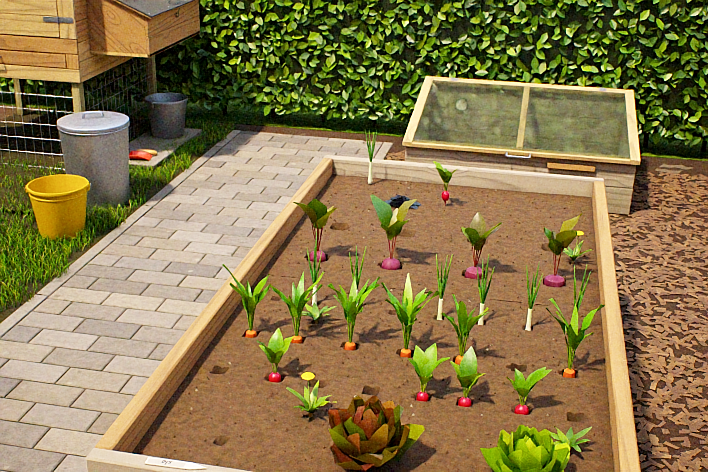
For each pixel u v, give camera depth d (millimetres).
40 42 4636
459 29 5322
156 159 4999
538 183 3252
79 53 4637
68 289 3593
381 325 2321
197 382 2057
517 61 5304
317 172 3222
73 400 2880
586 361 2181
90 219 4270
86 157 4240
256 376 2086
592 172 4423
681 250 4091
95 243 4015
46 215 3963
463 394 2035
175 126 5348
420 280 2571
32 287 3604
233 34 5611
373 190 3246
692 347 3281
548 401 2017
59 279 3673
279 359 2061
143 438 1862
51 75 4691
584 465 1807
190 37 5201
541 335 2294
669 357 3208
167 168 4941
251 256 2547
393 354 2191
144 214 4354
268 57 5586
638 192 4787
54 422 2765
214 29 5613
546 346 2242
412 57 5439
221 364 2130
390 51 5421
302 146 5388
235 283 2387
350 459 1772
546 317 2385
